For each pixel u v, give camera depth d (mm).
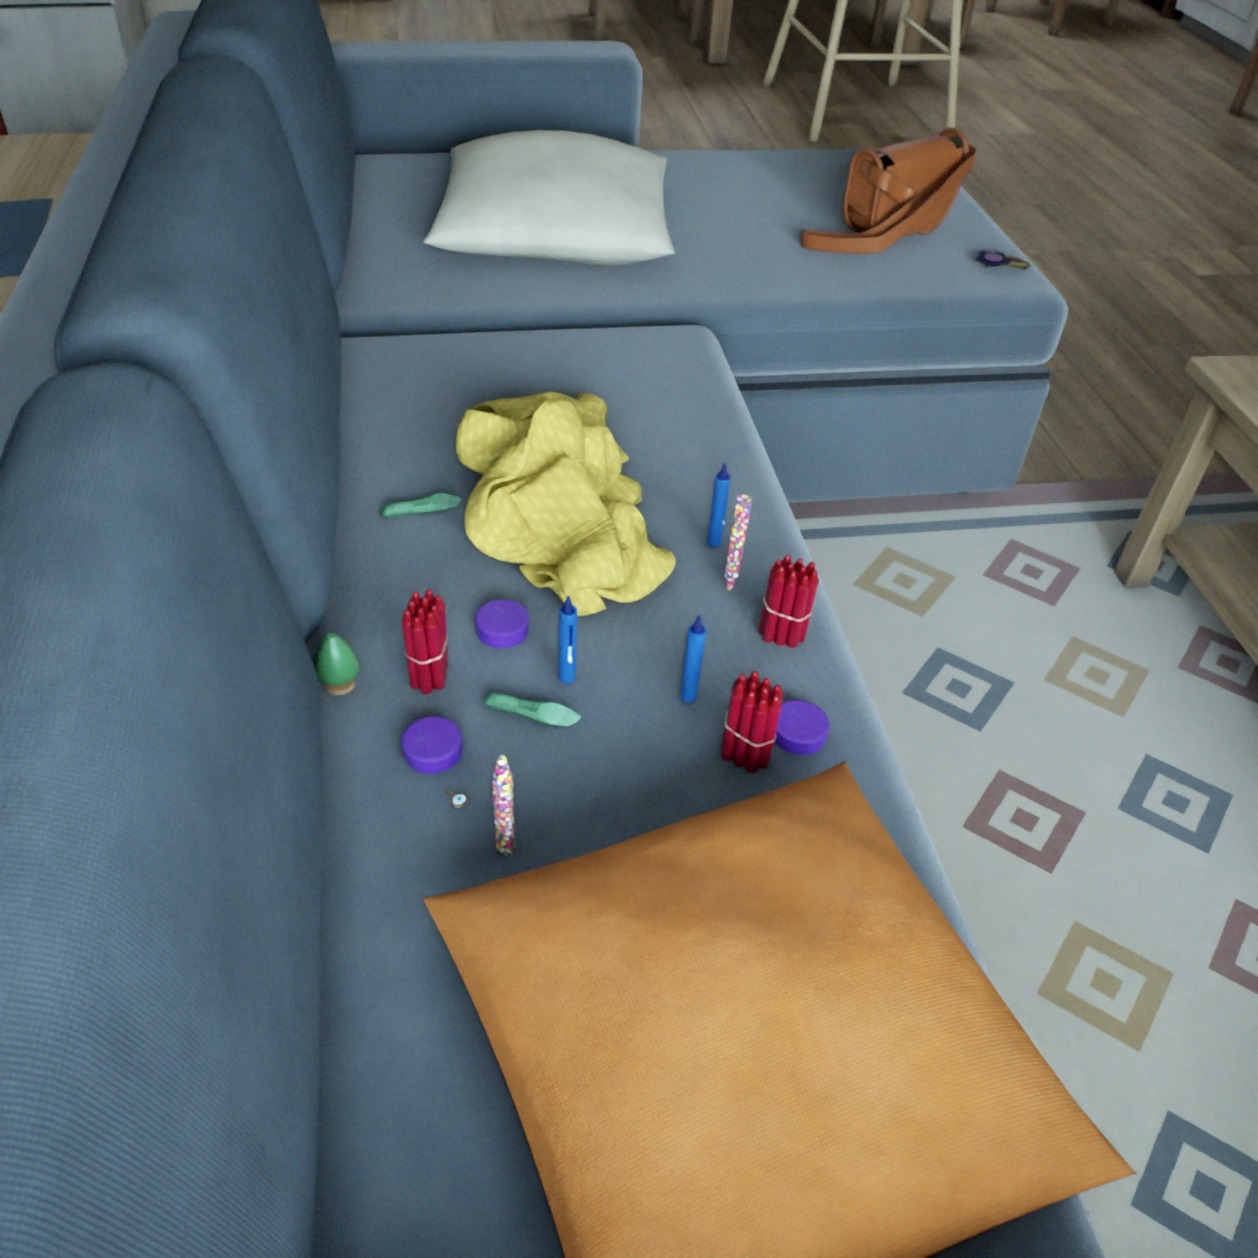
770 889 846
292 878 794
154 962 549
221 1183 565
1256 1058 1339
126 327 866
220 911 638
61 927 500
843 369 1851
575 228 1753
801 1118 723
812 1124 721
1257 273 2972
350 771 1050
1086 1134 767
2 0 2757
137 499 712
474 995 835
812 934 810
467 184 1799
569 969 803
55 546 659
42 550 656
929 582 1956
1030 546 2044
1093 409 2415
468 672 1150
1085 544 2057
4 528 676
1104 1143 769
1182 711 1760
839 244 1874
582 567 1186
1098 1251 783
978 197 3232
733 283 1805
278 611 916
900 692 1759
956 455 2008
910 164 1845
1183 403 2456
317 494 1124
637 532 1263
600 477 1313
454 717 1105
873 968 792
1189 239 3107
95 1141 470
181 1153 531
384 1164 794
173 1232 511
